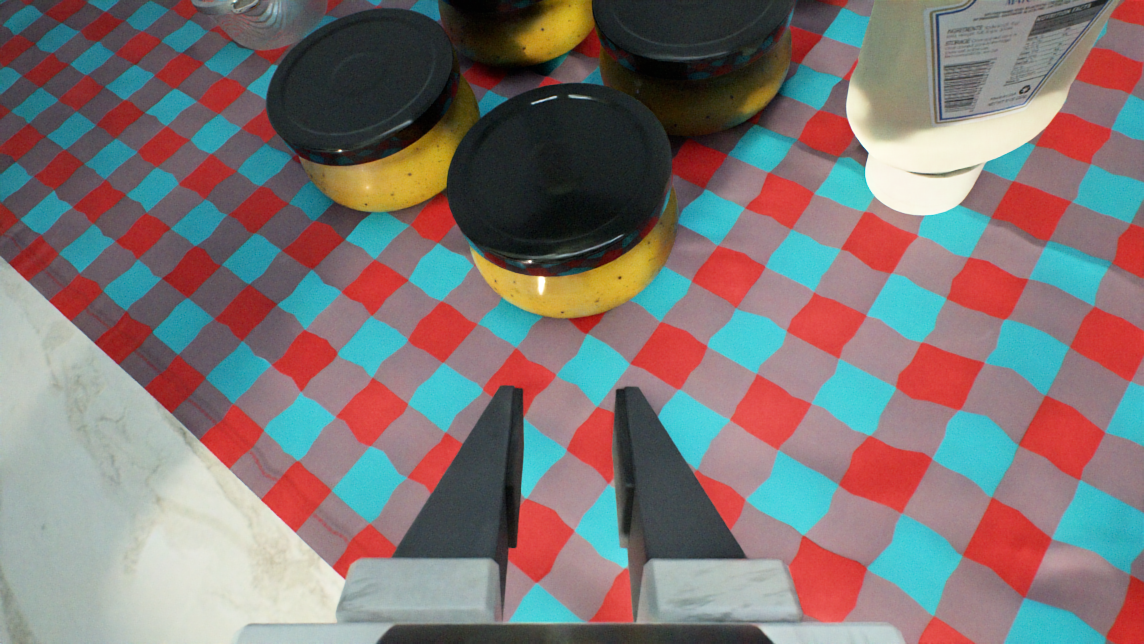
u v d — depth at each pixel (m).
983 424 0.226
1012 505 0.219
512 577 0.236
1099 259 0.255
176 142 0.370
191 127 0.373
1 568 0.269
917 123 0.229
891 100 0.223
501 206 0.245
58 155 0.380
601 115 0.258
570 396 0.263
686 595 0.111
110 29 0.429
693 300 0.274
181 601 0.251
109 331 0.316
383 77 0.288
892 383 0.246
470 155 0.258
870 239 0.274
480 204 0.247
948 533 0.213
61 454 0.290
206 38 0.409
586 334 0.275
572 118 0.259
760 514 0.232
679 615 0.109
